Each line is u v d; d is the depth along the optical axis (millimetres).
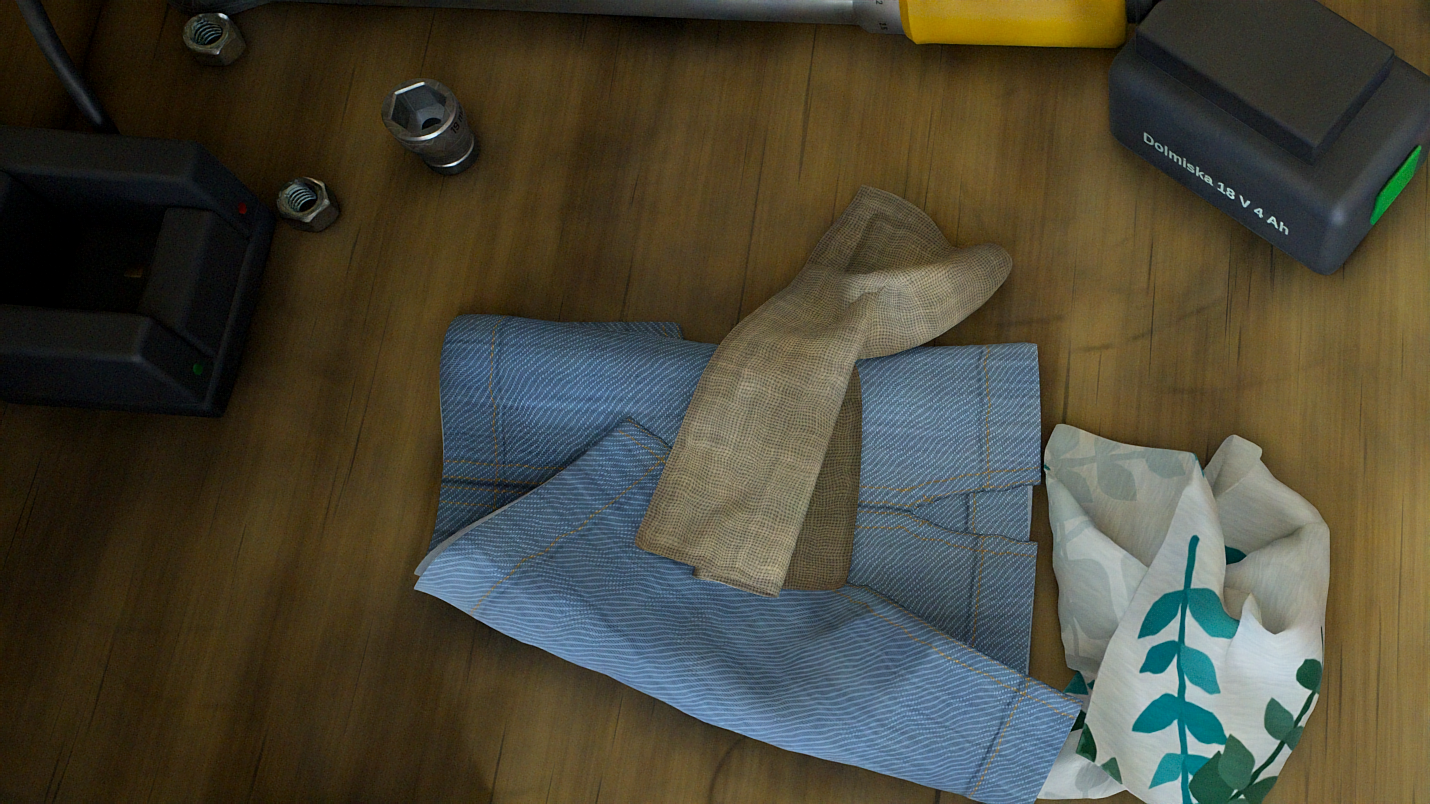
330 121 604
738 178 597
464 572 513
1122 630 522
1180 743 506
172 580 546
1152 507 539
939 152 600
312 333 576
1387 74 549
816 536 540
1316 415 565
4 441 562
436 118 587
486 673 535
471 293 581
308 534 551
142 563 548
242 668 536
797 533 532
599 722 530
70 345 519
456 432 551
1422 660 536
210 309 553
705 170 598
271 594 545
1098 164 599
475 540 515
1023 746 500
